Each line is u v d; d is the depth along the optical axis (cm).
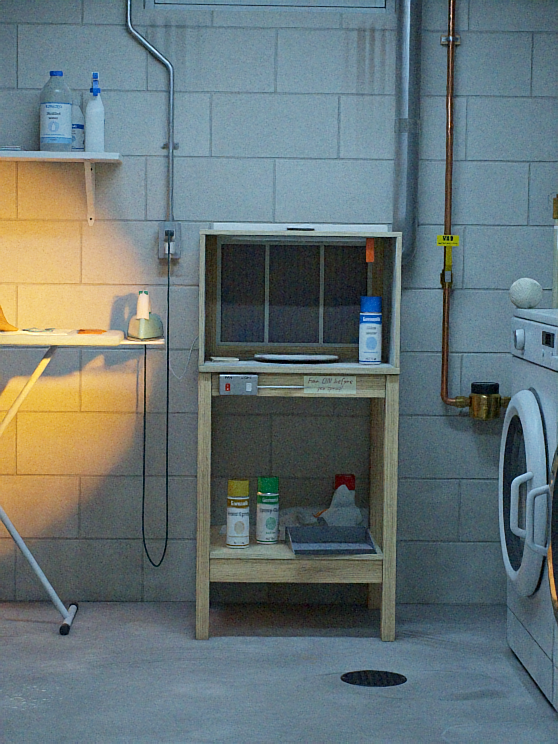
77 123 552.2
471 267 566.3
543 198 565.5
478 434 570.1
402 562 572.3
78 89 558.7
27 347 563.8
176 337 565.0
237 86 560.1
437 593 573.3
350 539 537.5
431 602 573.5
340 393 513.6
